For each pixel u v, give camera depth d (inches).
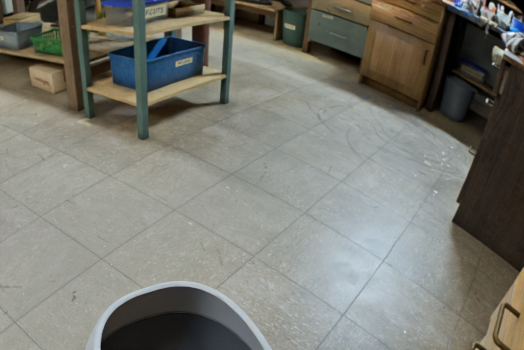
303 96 77.37
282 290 45.24
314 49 103.04
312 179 57.87
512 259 48.23
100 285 45.94
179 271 46.91
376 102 79.65
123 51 62.30
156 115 69.57
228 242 49.56
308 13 89.19
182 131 65.73
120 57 58.96
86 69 61.62
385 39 72.12
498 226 47.51
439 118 79.36
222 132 65.64
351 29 83.67
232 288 45.42
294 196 55.17
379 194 56.58
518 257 47.14
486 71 74.13
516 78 31.72
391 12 65.72
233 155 61.16
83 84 64.20
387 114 75.90
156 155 61.10
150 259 48.04
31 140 65.86
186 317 38.94
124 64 59.98
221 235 50.27
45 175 58.91
